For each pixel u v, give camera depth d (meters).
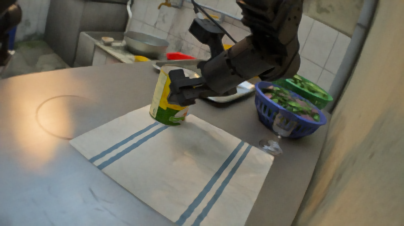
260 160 0.478
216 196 0.347
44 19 2.528
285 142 0.596
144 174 0.335
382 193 0.139
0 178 0.207
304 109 0.616
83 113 0.408
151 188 0.316
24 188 0.219
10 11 0.338
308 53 1.589
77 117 0.391
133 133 0.412
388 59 0.345
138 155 0.368
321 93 0.854
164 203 0.301
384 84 0.311
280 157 0.518
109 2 2.164
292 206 0.377
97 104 0.452
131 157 0.357
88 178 0.287
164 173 0.353
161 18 2.237
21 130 0.297
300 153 0.569
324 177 0.444
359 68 0.921
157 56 2.028
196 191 0.343
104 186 0.288
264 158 0.490
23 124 0.310
